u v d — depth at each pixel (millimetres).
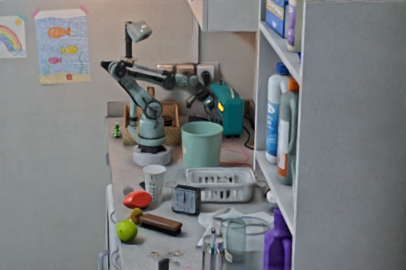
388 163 2472
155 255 3412
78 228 4873
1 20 4550
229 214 3664
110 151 4312
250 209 3791
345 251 2527
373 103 2424
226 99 4439
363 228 2514
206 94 4179
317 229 2502
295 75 2603
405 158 2473
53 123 4712
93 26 4604
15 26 4565
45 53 4614
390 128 2447
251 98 4783
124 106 4616
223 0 3876
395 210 2510
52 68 4637
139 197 3745
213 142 3996
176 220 3693
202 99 4186
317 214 2490
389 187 2491
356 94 2413
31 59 4616
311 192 2472
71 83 4668
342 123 2430
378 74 2405
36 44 4599
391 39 2384
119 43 4639
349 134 2440
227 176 3947
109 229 4308
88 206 4847
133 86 4087
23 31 4575
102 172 4806
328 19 2354
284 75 3022
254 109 4644
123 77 4040
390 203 2503
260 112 3155
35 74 4638
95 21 4599
